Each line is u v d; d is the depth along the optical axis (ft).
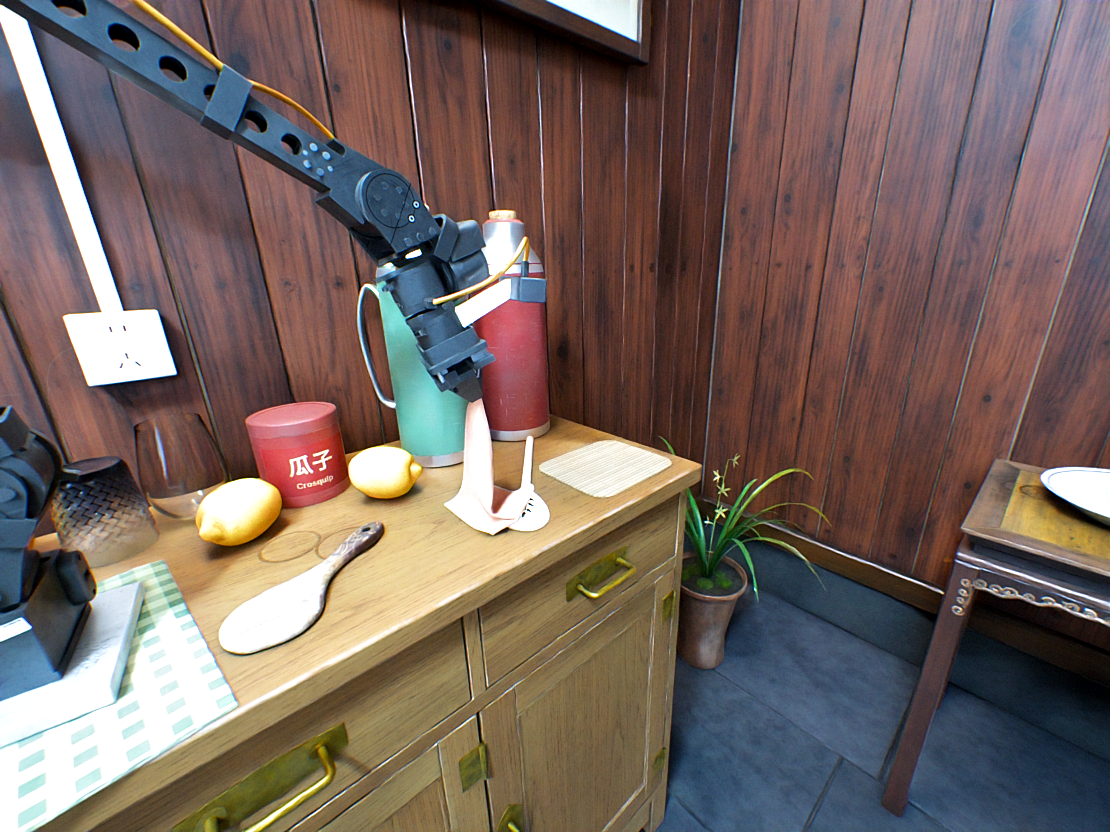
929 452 3.980
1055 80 2.993
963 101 3.325
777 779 3.524
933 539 4.113
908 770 3.118
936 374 3.816
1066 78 2.958
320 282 2.433
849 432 4.420
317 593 1.441
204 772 1.118
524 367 2.605
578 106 3.283
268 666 1.219
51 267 1.796
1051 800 3.341
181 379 2.140
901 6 3.453
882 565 4.466
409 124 2.554
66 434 1.927
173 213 1.995
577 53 3.178
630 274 4.057
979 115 3.283
